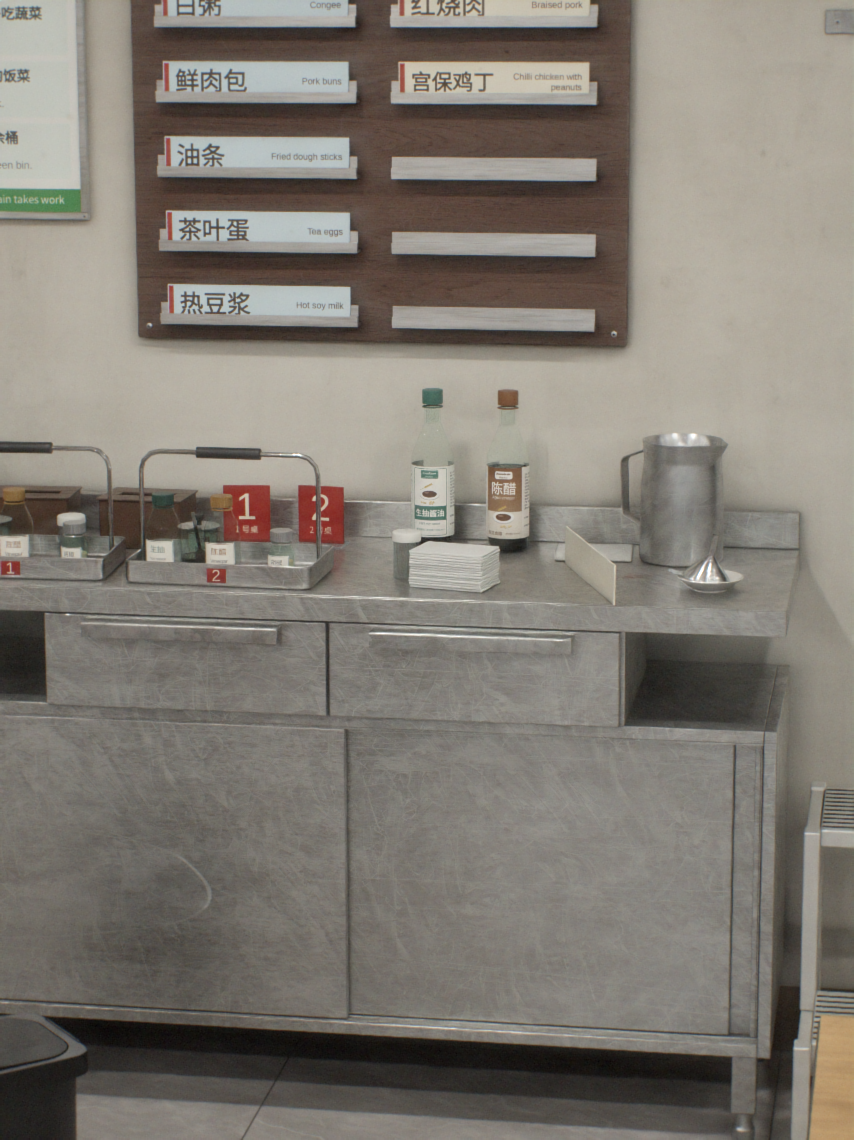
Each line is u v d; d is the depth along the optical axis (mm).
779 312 4529
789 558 4518
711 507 4444
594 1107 4534
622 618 4197
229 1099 4570
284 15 4513
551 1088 4611
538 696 4251
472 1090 4604
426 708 4284
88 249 4695
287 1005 4445
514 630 4237
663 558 4453
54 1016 4932
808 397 4549
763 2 4436
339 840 4375
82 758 4418
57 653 4363
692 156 4502
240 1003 4457
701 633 4182
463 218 4563
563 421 4622
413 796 4366
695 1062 4718
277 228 4584
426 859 4384
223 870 4417
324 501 4606
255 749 4368
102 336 4721
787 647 4637
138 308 4682
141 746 4398
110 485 4409
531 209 4542
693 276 4540
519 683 4252
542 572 4419
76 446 4404
